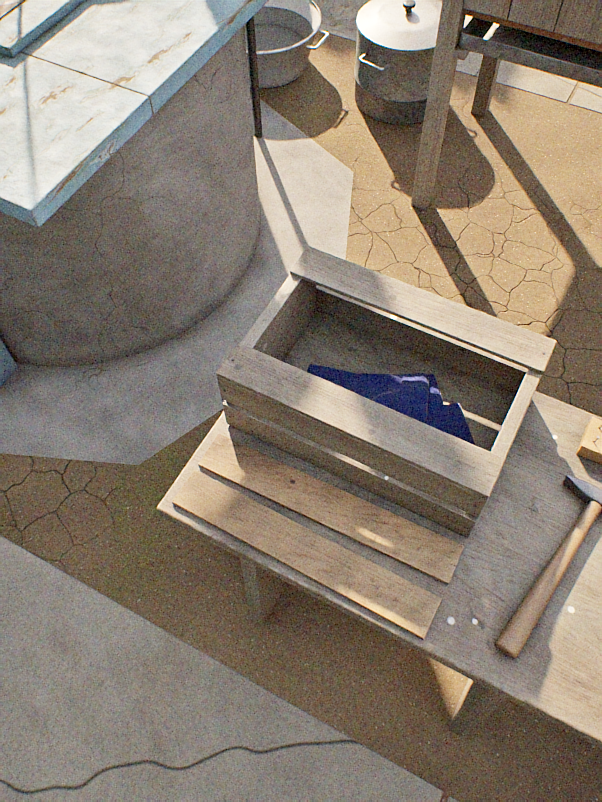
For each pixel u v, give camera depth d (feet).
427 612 3.385
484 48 5.629
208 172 5.361
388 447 3.301
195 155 5.121
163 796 4.454
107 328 5.860
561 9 5.121
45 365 6.190
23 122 4.073
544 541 3.595
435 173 6.912
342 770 4.517
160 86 4.245
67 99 4.180
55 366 6.197
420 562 3.516
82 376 6.139
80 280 5.338
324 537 3.592
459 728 4.501
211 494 3.726
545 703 3.193
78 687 4.802
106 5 4.706
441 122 6.312
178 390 6.049
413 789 4.455
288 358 4.217
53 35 4.531
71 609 5.082
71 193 3.920
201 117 4.970
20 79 4.289
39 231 4.869
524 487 3.754
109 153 4.072
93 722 4.686
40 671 4.861
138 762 4.557
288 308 3.905
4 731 4.664
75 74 4.308
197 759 4.561
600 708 3.179
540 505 3.699
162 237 5.388
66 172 3.843
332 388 3.478
